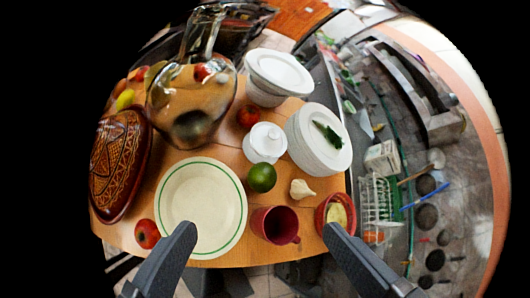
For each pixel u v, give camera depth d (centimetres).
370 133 105.5
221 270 66.0
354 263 6.5
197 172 20.5
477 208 25.8
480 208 22.9
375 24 62.9
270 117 38.2
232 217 23.5
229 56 67.8
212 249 19.5
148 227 11.8
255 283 103.4
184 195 18.7
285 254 34.0
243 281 73.3
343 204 48.5
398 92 81.8
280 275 105.9
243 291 70.9
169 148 19.5
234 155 30.0
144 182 14.7
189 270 53.0
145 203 14.5
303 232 38.9
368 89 110.2
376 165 67.5
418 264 60.9
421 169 66.1
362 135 81.8
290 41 226.4
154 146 16.6
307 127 33.4
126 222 9.4
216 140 27.4
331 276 128.4
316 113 38.2
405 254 71.8
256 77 21.4
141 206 13.6
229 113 29.9
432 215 56.8
